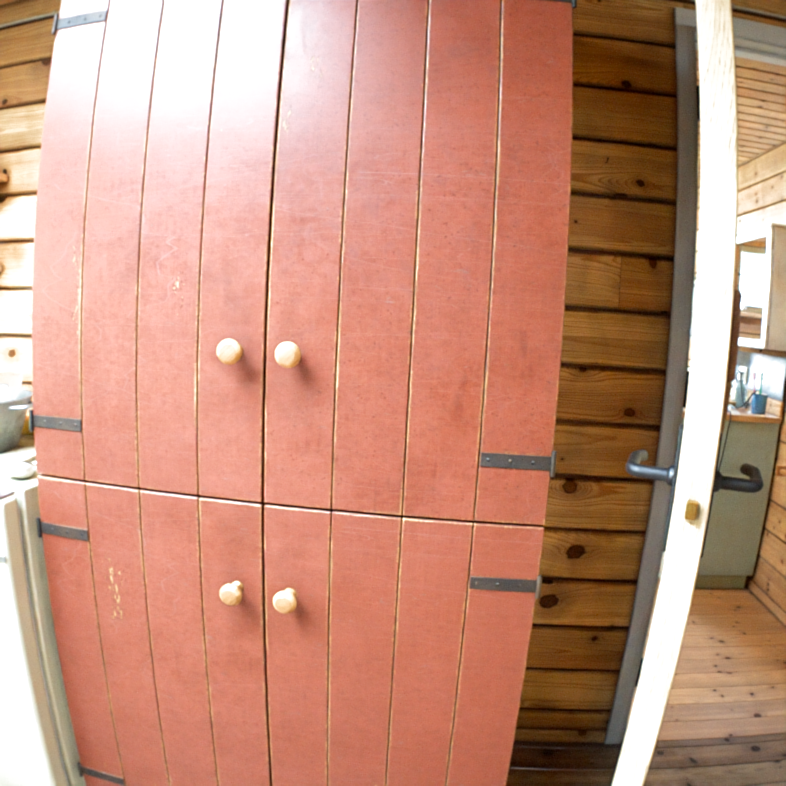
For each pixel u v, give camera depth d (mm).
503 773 973
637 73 1313
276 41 850
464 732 968
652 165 1342
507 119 833
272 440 932
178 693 1018
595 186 1364
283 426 927
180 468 955
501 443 896
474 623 938
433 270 874
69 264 931
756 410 2460
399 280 881
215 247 902
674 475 651
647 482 1448
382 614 952
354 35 839
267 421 929
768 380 2540
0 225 1533
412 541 930
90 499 982
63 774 1038
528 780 1395
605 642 1506
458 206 858
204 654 999
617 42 1307
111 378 948
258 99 865
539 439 890
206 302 915
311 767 1011
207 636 993
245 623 981
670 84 1308
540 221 849
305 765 1011
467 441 901
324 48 845
